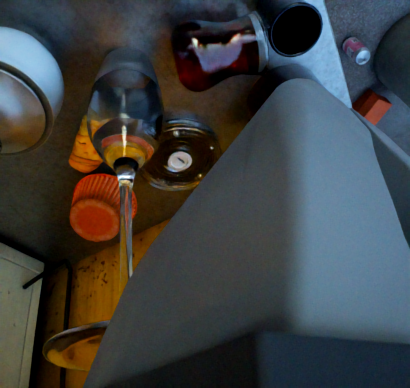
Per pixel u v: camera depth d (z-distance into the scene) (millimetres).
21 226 444
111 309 445
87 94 314
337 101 82
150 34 281
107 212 346
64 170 382
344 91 360
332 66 333
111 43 281
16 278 448
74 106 321
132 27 274
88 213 346
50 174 383
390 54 1178
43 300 524
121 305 88
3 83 213
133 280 91
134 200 383
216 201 55
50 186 397
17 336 409
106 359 71
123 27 272
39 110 236
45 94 231
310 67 331
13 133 235
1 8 242
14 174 373
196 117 356
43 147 352
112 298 454
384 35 1206
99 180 363
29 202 412
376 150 74
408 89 1128
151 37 283
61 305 497
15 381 377
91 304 467
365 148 52
